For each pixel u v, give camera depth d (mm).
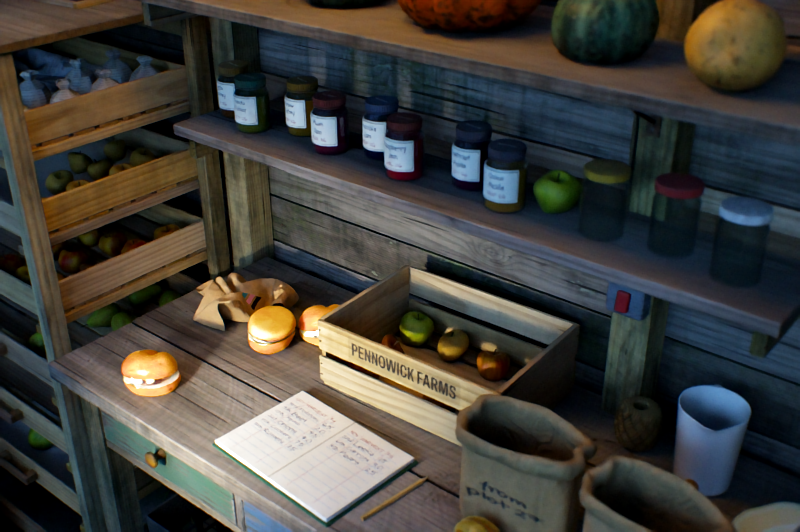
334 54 1966
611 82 1214
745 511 1470
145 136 2325
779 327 1246
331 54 1972
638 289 1365
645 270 1375
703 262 1396
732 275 1360
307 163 1753
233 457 1640
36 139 1878
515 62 1298
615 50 1259
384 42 1408
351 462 1612
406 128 1626
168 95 2096
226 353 1936
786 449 1625
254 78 1860
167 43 2315
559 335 1775
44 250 1921
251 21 1577
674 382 1723
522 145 1526
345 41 1457
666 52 1338
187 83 2115
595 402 1780
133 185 2095
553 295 1839
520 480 1354
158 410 1765
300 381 1846
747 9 1117
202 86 2112
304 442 1660
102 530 2279
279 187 2244
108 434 1951
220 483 1628
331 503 1523
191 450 1662
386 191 1636
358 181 1676
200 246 2306
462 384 1591
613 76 1237
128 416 1761
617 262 1398
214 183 2226
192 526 2248
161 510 2146
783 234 1478
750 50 1114
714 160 1514
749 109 1116
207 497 1772
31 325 2366
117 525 2086
